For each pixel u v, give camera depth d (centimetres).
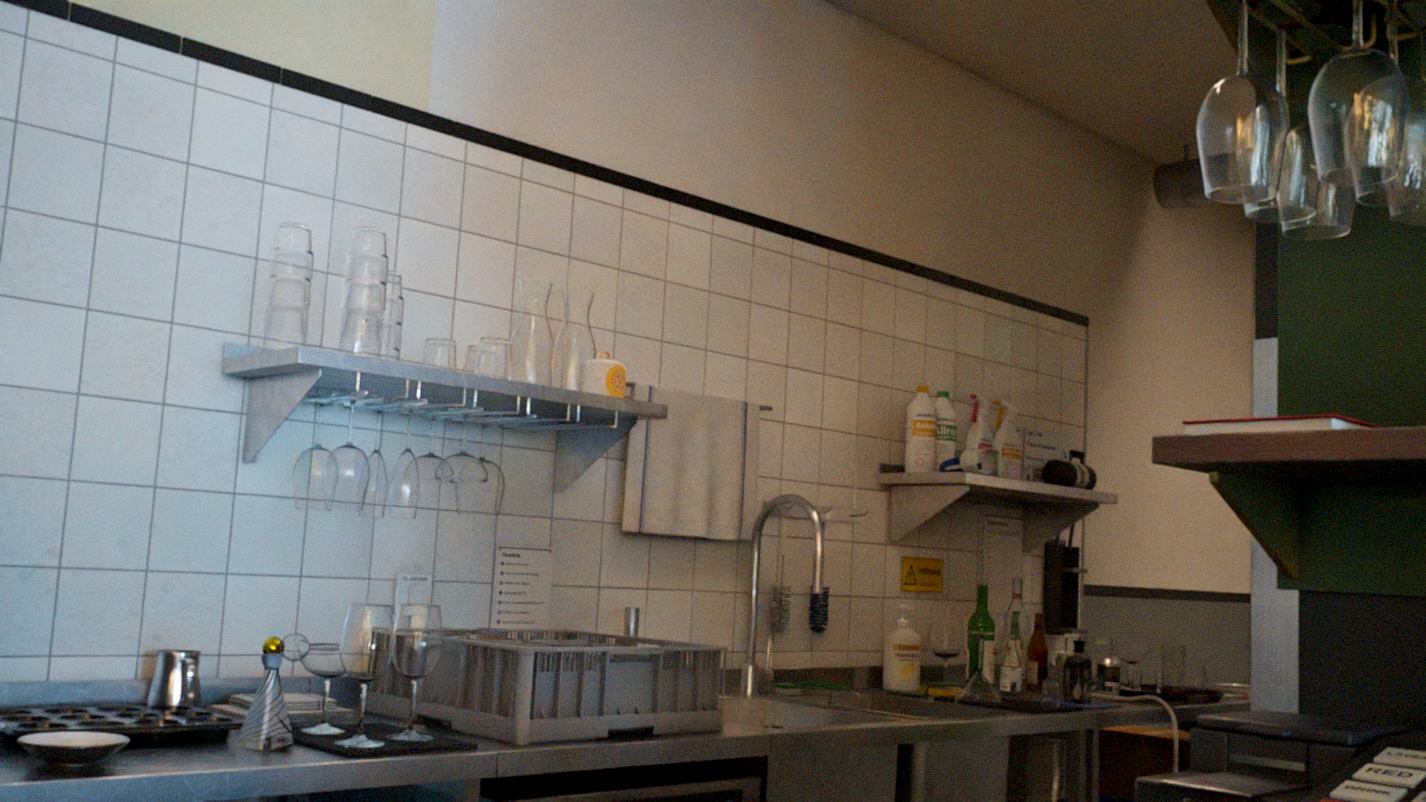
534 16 314.3
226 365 256.2
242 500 259.6
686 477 330.8
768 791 265.9
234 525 258.2
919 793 305.8
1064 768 451.6
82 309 241.0
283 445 265.8
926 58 418.4
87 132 242.9
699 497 331.2
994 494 411.7
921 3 384.5
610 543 321.7
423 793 237.4
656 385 334.2
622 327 327.6
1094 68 425.8
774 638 358.9
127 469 244.9
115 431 243.8
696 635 339.5
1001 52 416.9
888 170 402.7
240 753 204.1
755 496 346.0
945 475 374.9
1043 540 435.1
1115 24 391.7
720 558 346.5
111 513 242.6
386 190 284.5
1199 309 534.8
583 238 320.5
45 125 238.0
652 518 322.3
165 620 248.3
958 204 426.3
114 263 245.1
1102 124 476.9
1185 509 519.0
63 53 240.7
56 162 239.0
